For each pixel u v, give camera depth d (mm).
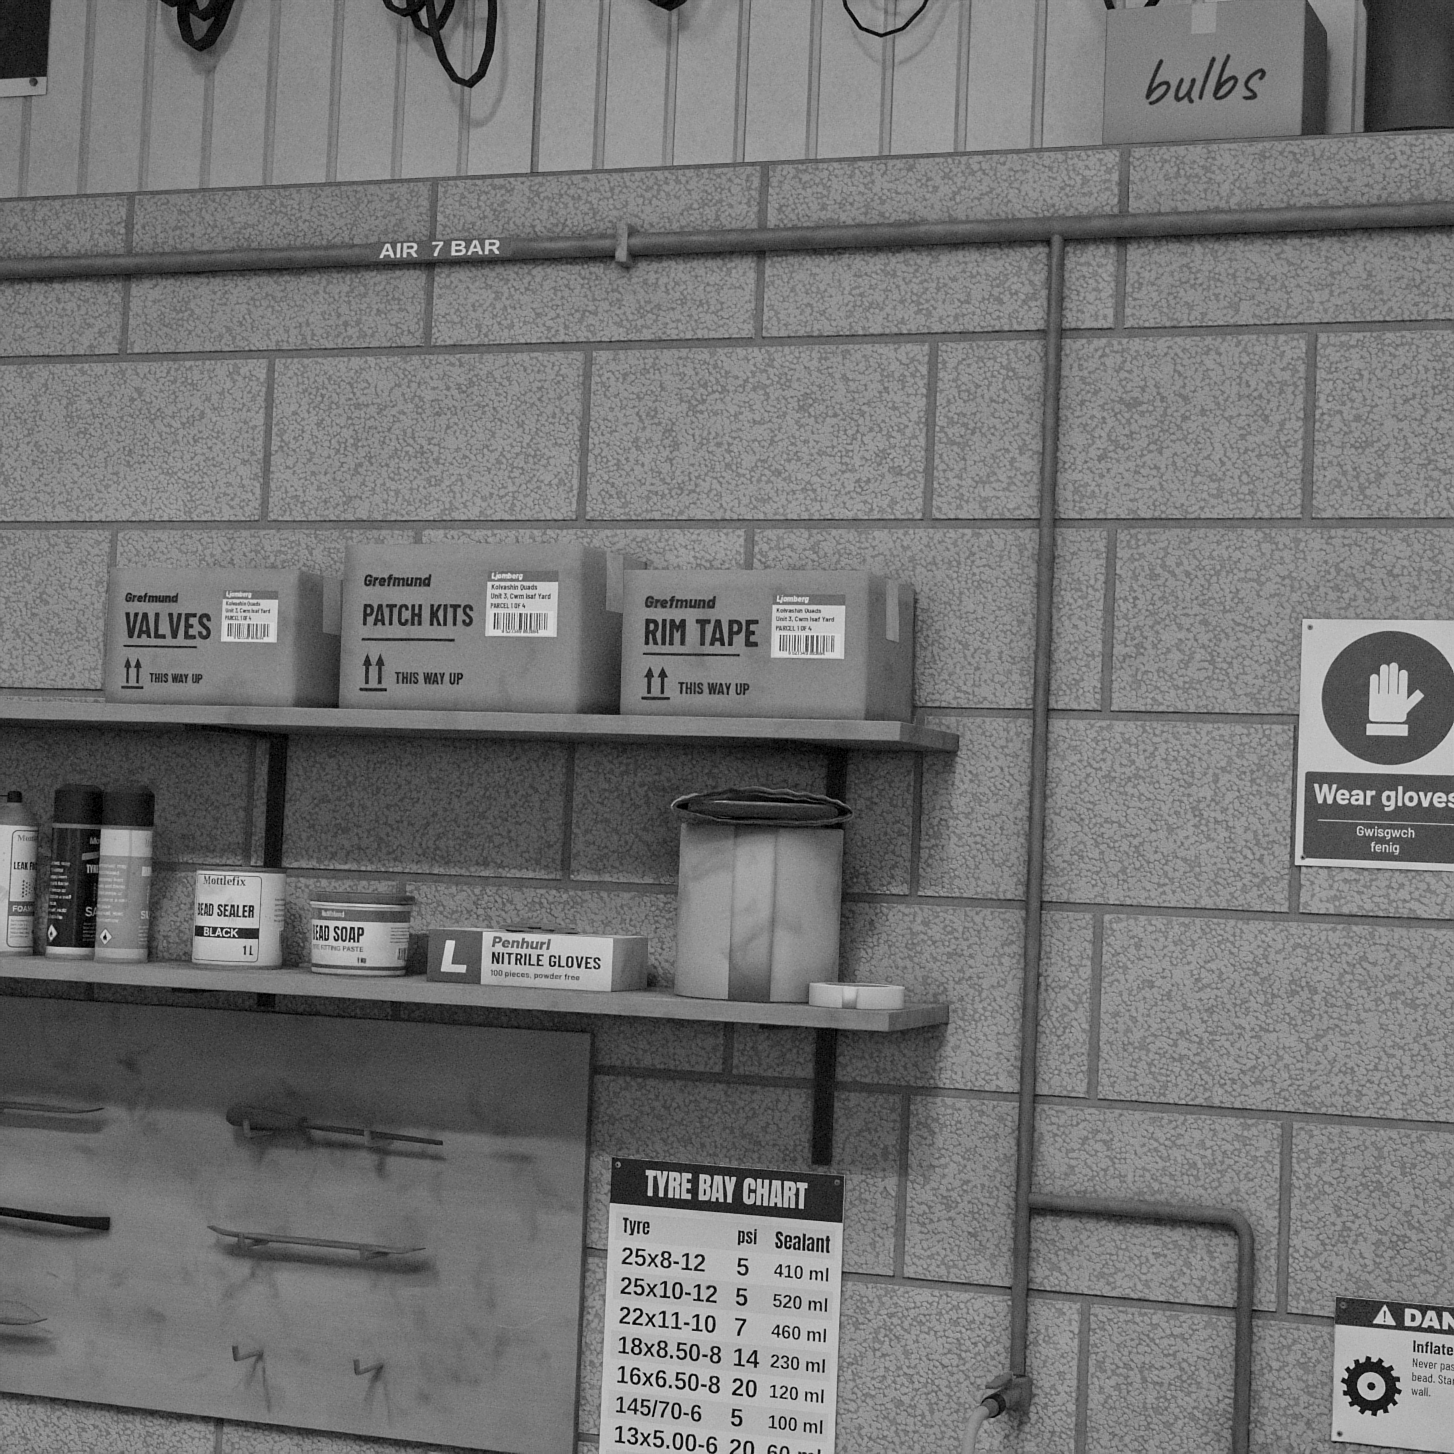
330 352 3678
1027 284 3362
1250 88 3313
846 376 3432
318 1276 3584
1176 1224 3235
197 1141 3654
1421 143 3215
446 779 3582
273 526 3692
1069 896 3301
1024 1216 3277
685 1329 3426
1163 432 3295
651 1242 3447
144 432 3763
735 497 3472
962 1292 3318
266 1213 3614
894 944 3369
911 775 3374
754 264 3482
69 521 3796
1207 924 3243
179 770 3714
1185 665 3270
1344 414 3225
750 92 3710
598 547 3530
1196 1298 3222
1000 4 3601
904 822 3373
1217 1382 3209
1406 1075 3158
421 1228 3539
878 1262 3352
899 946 3367
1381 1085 3167
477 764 3569
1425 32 3247
